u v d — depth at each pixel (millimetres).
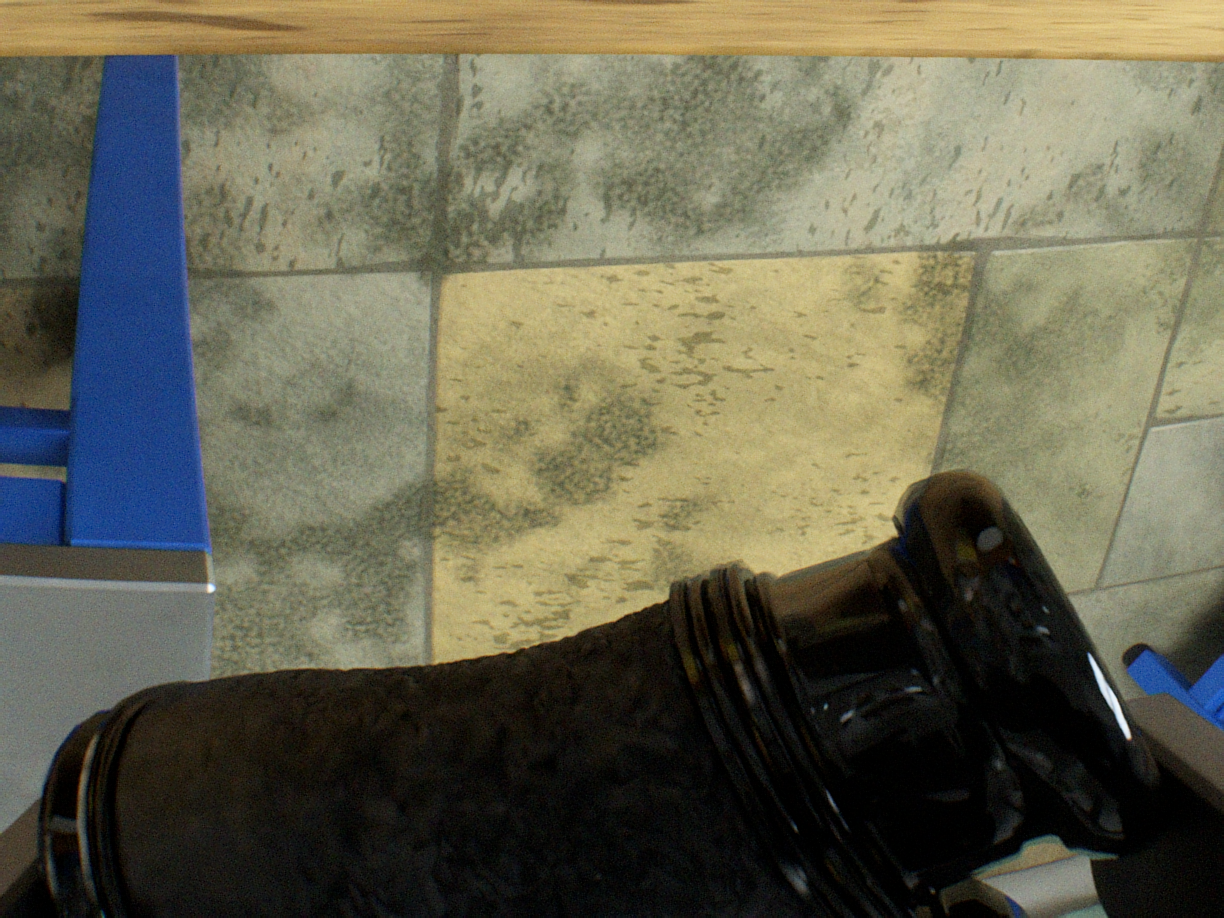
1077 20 321
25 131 971
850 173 1238
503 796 92
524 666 103
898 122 1234
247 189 1052
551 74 1104
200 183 1037
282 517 1175
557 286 1181
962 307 1341
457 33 271
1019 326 1376
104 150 538
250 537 1172
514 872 89
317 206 1078
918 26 307
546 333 1195
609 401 1245
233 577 1181
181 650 313
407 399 1173
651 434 1275
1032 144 1294
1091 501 1516
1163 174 1364
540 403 1221
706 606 102
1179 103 1336
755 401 1301
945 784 92
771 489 1350
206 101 1014
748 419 1306
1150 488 1542
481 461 1223
